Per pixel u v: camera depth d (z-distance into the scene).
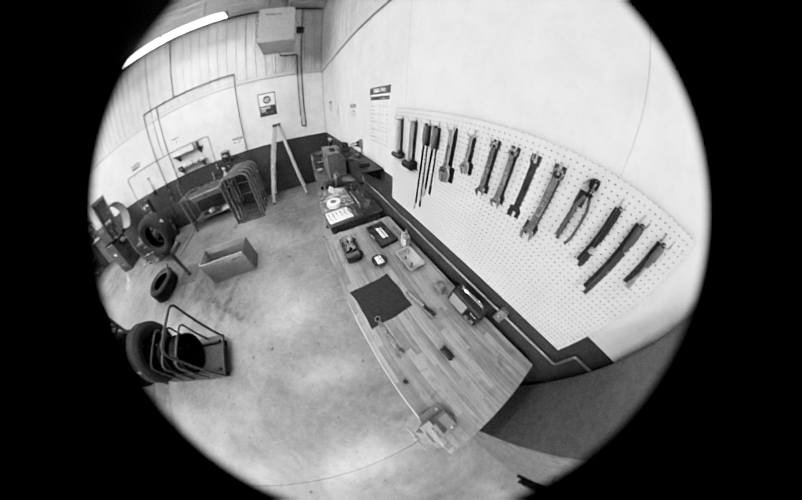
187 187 2.080
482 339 0.761
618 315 0.216
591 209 0.332
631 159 0.179
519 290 0.658
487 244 0.790
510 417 0.395
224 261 1.530
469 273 0.984
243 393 0.607
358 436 0.603
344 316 1.621
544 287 0.535
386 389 1.020
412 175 1.195
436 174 0.979
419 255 1.320
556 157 0.404
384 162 1.546
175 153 1.553
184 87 1.054
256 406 0.560
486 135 0.621
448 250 1.113
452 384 0.564
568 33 0.170
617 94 0.148
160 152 1.217
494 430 0.365
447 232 1.047
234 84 1.842
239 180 3.012
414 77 0.853
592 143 0.285
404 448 0.528
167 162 1.455
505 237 0.686
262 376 0.848
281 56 2.128
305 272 2.038
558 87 0.308
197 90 1.332
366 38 1.092
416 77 0.840
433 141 0.855
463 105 0.672
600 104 0.213
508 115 0.515
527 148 0.489
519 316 0.686
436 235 1.158
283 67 2.312
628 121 0.151
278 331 1.313
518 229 0.617
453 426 0.365
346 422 0.704
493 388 0.507
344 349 1.314
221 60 1.347
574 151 0.349
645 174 0.145
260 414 0.509
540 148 0.445
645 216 0.156
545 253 0.520
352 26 1.204
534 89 0.383
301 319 1.499
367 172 1.510
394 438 0.614
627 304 0.192
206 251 1.536
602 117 0.224
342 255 1.273
